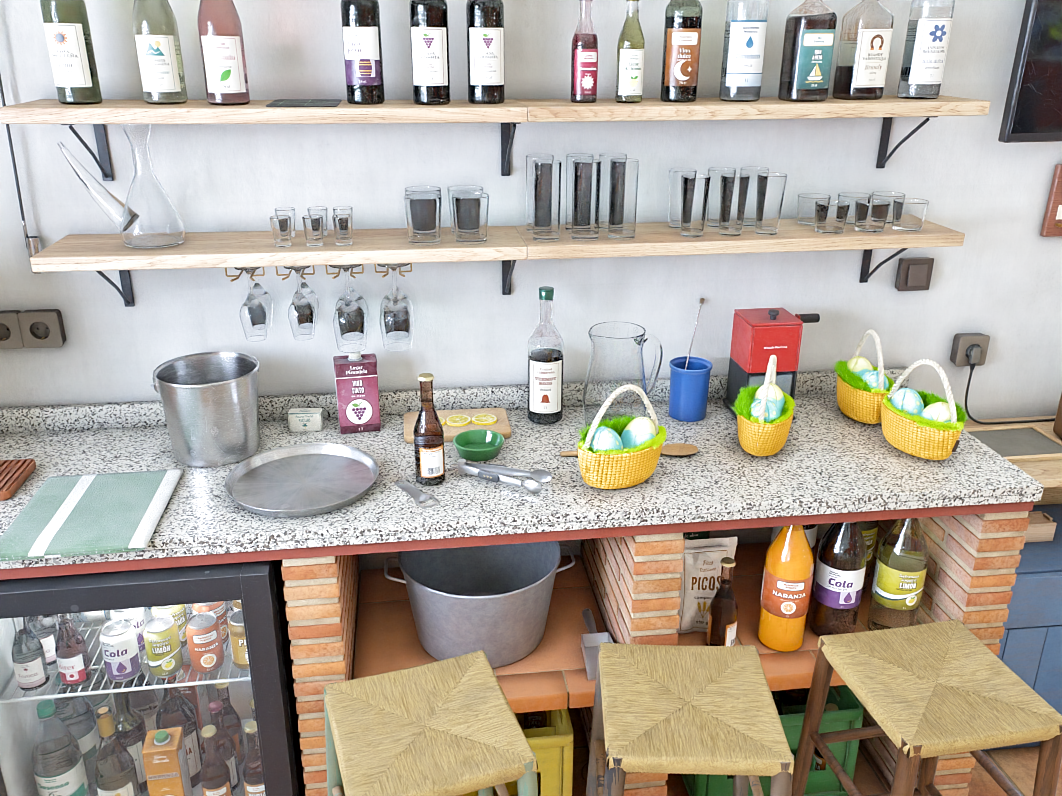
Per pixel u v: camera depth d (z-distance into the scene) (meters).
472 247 1.859
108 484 1.821
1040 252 2.269
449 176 2.013
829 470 1.910
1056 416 2.302
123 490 1.798
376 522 1.702
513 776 1.502
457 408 2.195
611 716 1.603
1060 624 2.263
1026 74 2.008
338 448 1.967
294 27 1.864
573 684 1.929
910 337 2.309
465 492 1.813
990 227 2.227
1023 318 2.331
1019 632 2.256
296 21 1.861
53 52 1.693
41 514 1.710
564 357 2.206
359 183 1.993
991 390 2.397
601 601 2.156
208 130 1.914
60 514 1.710
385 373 2.161
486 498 1.790
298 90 1.908
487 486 1.837
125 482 1.829
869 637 1.818
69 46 1.687
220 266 1.803
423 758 1.515
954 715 1.618
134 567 1.668
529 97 1.974
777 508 1.790
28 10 1.795
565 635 2.084
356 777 1.472
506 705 1.629
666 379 2.245
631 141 2.037
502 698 1.645
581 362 2.216
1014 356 2.368
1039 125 2.054
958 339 2.305
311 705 1.835
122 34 1.830
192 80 1.876
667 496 1.800
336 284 2.068
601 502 1.776
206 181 1.951
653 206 2.098
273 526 1.688
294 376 2.134
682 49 1.840
